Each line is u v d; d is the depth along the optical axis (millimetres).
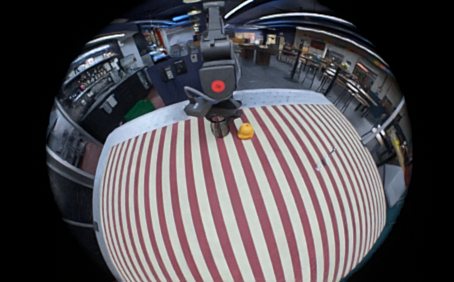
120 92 1132
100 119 840
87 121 680
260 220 228
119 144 393
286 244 179
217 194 272
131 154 354
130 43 1138
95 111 684
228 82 161
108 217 192
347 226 152
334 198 224
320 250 137
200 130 394
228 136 372
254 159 322
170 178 298
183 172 309
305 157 314
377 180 193
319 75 3231
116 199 244
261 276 124
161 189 279
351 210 180
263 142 353
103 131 1038
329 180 261
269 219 227
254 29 5221
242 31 5458
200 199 265
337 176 262
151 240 184
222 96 183
